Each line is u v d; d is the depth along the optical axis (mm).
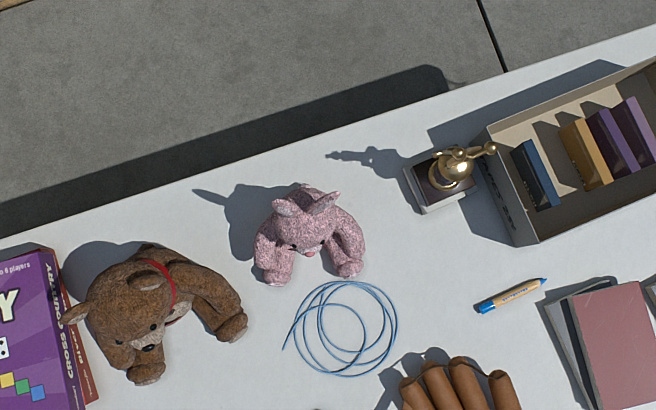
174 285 826
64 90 1781
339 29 1807
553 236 867
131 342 775
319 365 948
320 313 962
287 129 1764
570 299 928
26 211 1730
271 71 1789
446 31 1806
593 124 962
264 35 1804
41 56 1795
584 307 919
